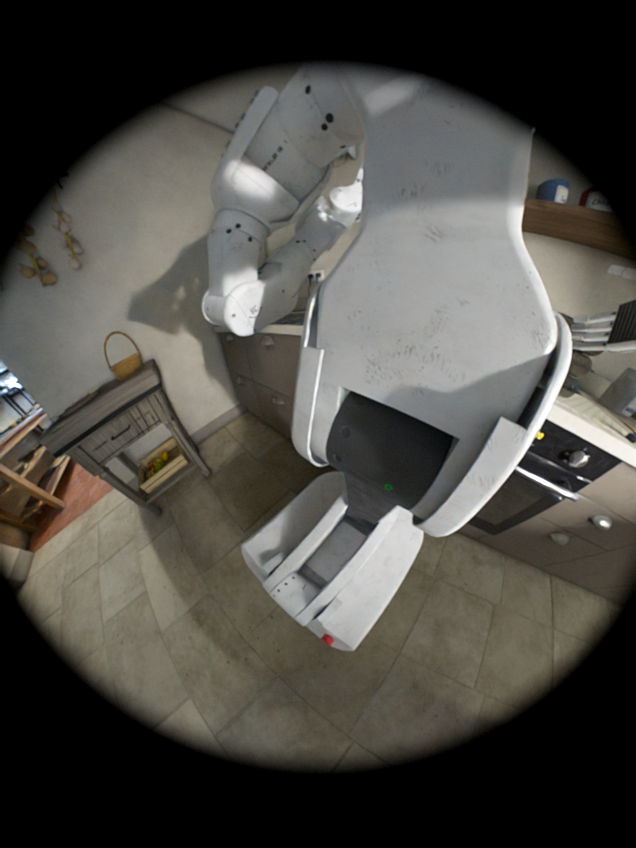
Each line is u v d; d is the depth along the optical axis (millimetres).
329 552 494
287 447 1313
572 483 162
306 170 87
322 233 221
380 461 150
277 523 531
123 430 500
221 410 1438
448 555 596
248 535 775
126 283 422
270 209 123
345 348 140
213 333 1086
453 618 333
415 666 214
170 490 925
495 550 519
